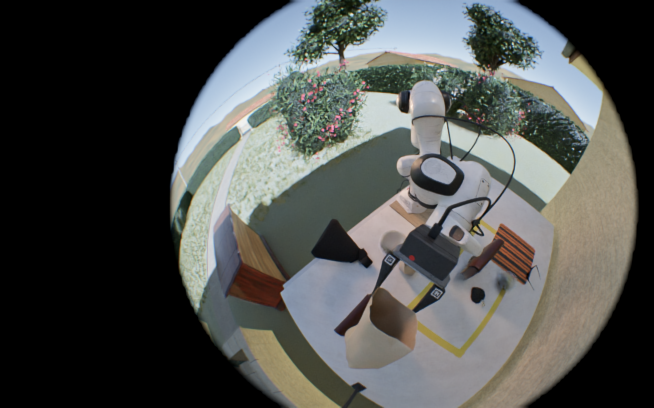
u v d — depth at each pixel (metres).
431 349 0.475
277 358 0.466
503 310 0.562
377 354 0.178
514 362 0.341
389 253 0.297
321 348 0.428
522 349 0.397
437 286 0.265
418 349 0.479
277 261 1.385
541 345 0.278
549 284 0.662
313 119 2.020
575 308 0.233
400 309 0.268
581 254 0.439
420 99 0.328
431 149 0.414
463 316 0.578
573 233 0.648
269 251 1.414
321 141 2.582
